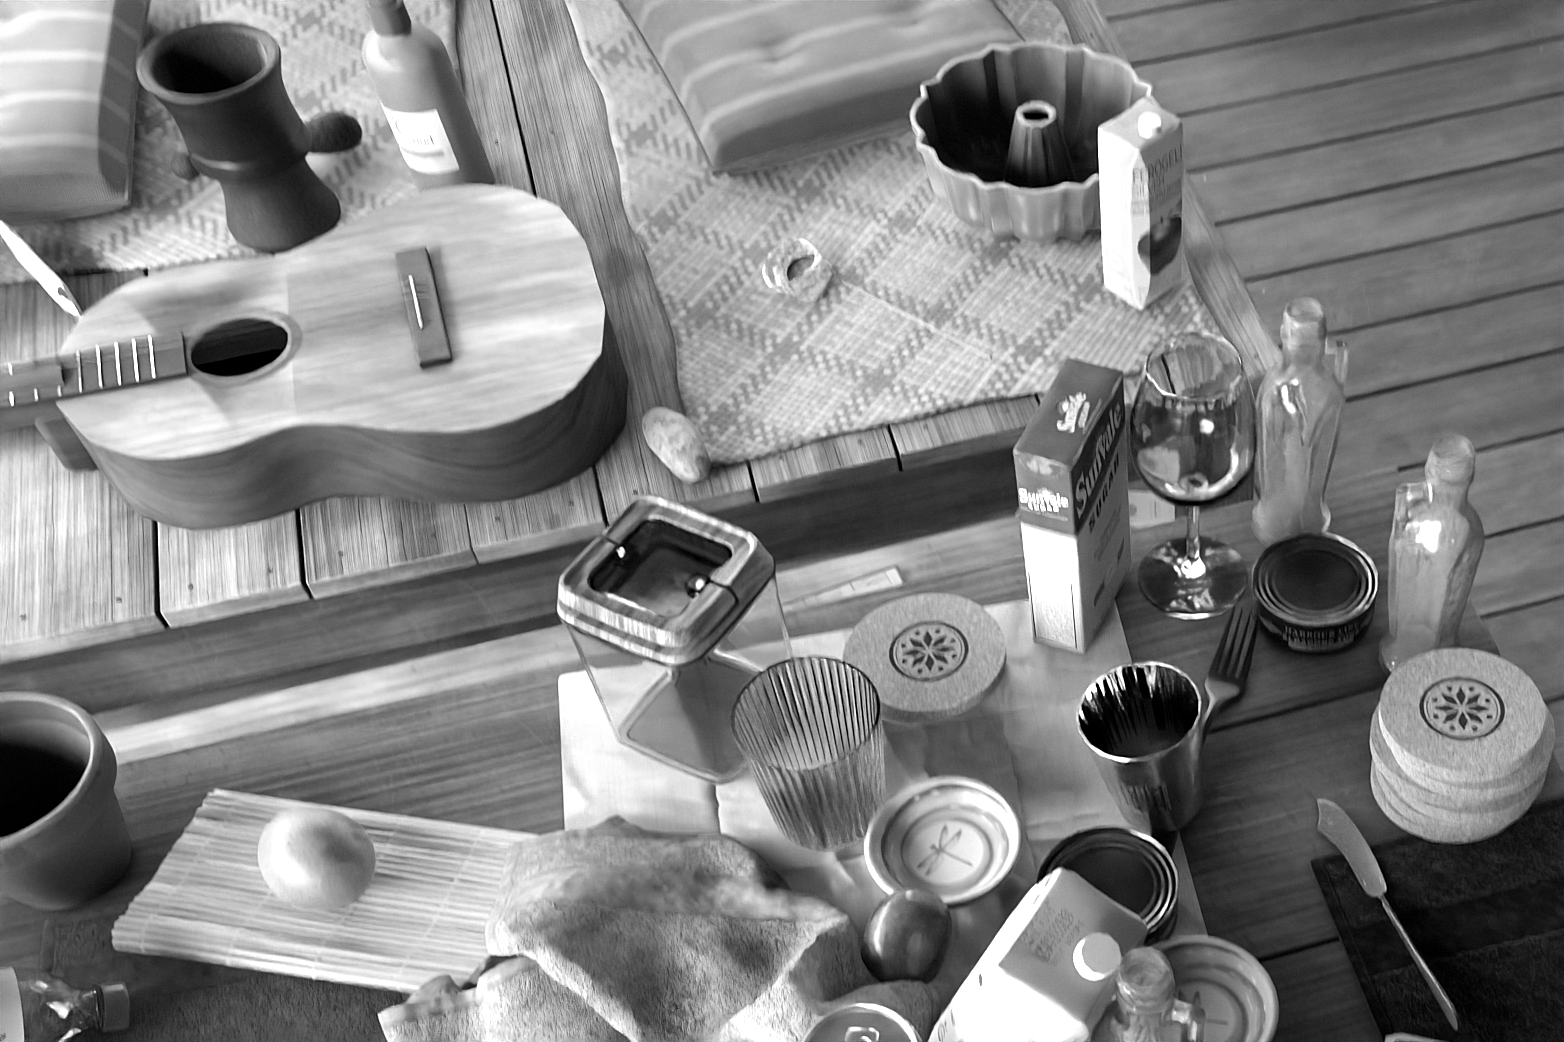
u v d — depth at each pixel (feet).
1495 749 3.694
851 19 7.020
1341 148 9.226
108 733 5.283
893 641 4.049
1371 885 3.771
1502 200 8.986
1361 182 9.070
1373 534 4.372
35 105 6.677
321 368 5.807
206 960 3.667
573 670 4.136
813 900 3.707
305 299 5.992
